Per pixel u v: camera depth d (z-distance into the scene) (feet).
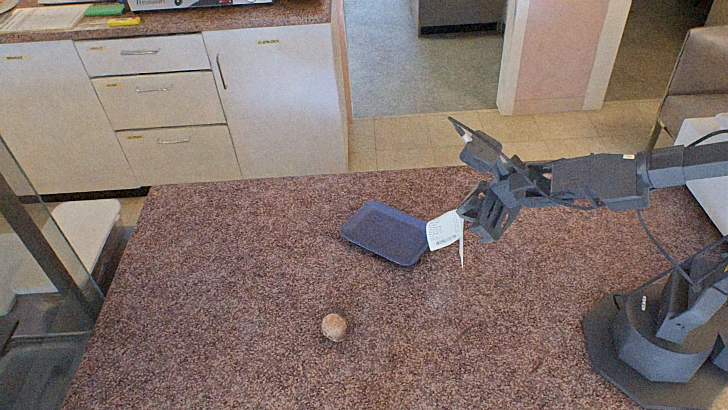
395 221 3.484
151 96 7.243
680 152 2.028
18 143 7.664
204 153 7.932
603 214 3.463
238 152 7.947
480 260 3.225
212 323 2.978
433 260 3.242
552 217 3.464
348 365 2.747
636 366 2.605
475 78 10.968
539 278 3.104
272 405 2.607
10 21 6.770
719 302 2.250
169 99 7.287
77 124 7.492
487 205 2.503
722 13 10.653
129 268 3.308
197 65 6.963
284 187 3.808
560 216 3.467
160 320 3.009
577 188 2.225
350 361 2.764
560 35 8.942
